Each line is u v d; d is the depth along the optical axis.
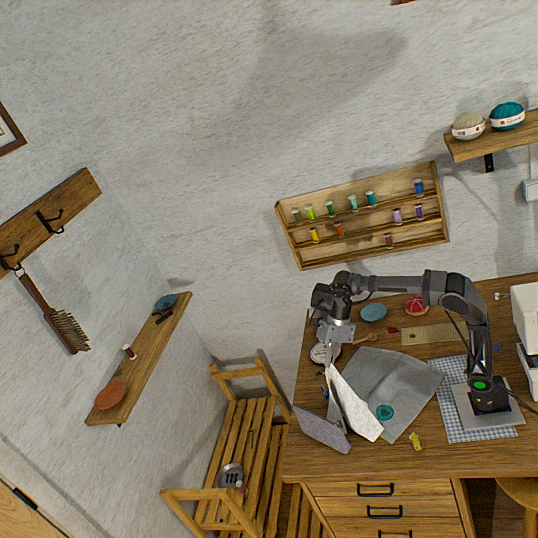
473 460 1.084
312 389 1.460
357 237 1.539
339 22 1.223
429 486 1.183
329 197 1.524
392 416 1.261
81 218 1.484
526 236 1.494
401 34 1.214
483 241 1.532
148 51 1.354
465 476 1.084
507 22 1.158
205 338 2.057
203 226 1.695
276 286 1.805
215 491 1.502
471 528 1.273
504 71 1.224
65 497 1.205
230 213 1.641
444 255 1.590
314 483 1.273
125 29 1.328
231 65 1.337
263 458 1.789
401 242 1.567
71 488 1.229
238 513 1.506
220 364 2.145
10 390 1.119
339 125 1.386
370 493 1.199
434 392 1.280
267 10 1.236
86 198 1.490
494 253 1.551
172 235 1.745
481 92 1.264
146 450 1.550
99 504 1.309
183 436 1.773
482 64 1.223
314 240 1.595
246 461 1.805
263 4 1.229
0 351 1.115
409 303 1.588
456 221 1.506
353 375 1.442
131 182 1.636
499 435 1.112
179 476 1.695
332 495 1.294
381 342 1.530
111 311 1.528
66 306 1.346
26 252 1.219
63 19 1.342
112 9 1.302
